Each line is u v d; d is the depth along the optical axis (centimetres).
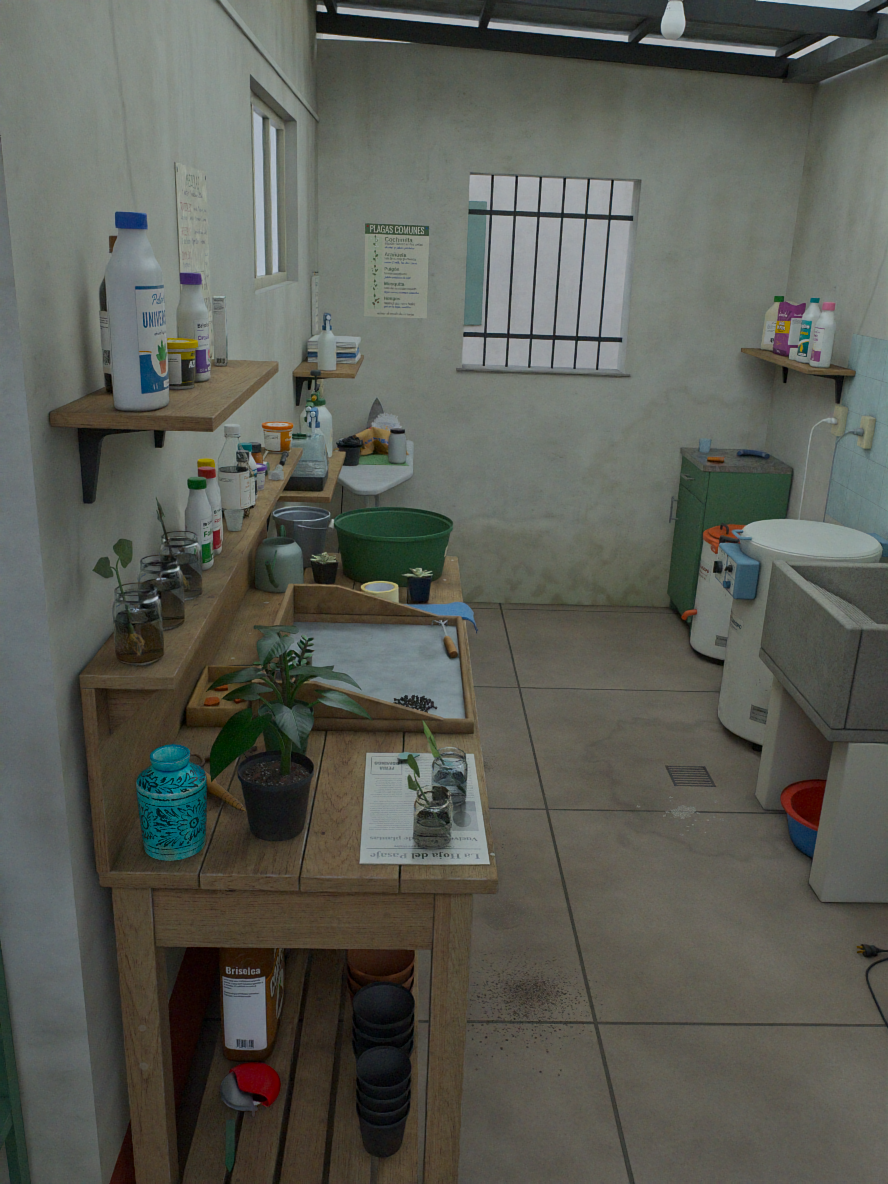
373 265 485.7
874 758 285.4
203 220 222.5
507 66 459.7
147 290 129.5
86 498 146.4
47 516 132.3
